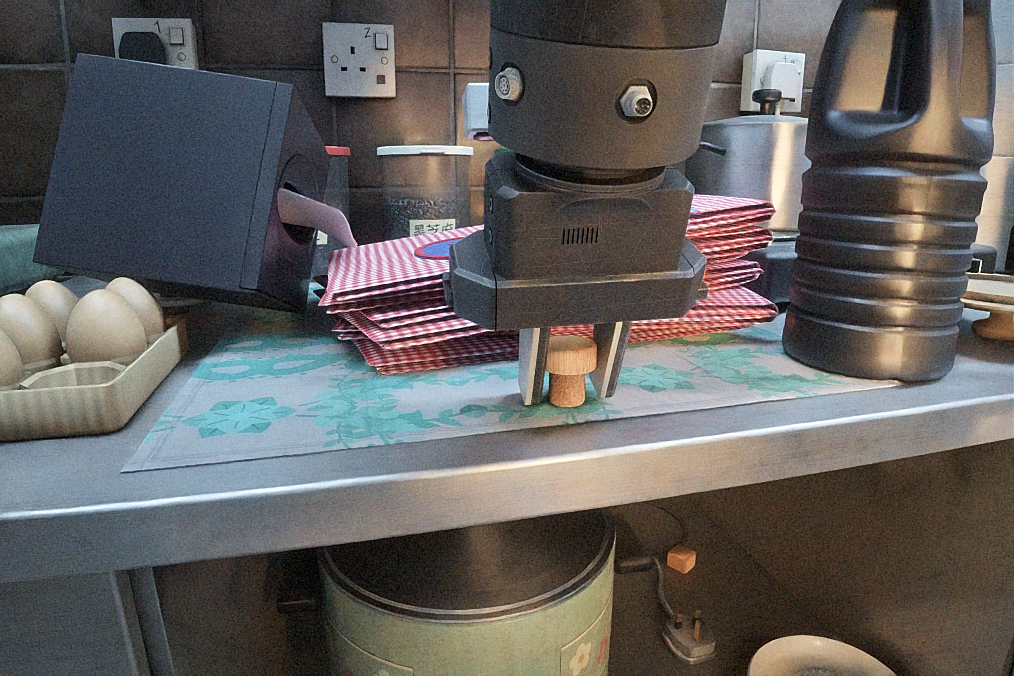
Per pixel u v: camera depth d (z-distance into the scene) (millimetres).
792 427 304
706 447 292
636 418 315
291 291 483
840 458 317
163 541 236
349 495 251
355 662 476
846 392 350
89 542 228
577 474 277
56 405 281
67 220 381
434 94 809
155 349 353
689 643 634
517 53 212
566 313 273
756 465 303
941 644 537
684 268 276
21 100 687
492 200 256
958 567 519
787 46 923
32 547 223
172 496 236
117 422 293
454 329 394
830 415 317
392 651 450
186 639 316
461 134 831
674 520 909
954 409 332
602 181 240
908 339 350
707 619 700
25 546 222
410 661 447
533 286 262
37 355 328
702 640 637
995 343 453
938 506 538
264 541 247
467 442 287
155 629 282
